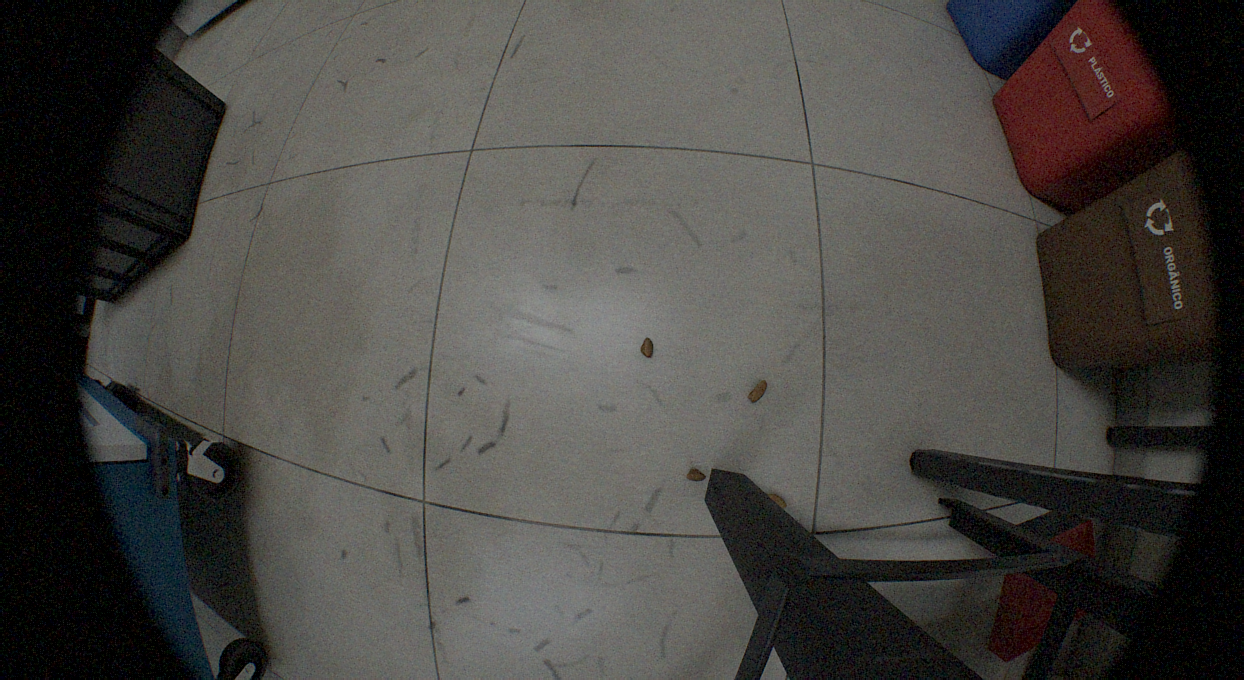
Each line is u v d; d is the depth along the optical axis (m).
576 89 0.456
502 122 0.450
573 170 0.436
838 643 0.114
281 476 0.377
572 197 0.430
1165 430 0.247
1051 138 0.350
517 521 0.375
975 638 0.333
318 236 0.430
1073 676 0.269
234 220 0.442
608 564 0.368
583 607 0.359
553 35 0.476
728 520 0.290
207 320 0.414
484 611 0.357
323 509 0.372
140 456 0.194
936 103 0.460
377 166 0.445
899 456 0.381
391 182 0.439
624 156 0.438
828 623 0.126
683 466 0.384
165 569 0.189
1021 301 0.408
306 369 0.401
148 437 0.214
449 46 0.480
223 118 0.493
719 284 0.412
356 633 0.344
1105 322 0.289
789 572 0.173
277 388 0.397
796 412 0.391
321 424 0.390
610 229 0.423
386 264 0.421
